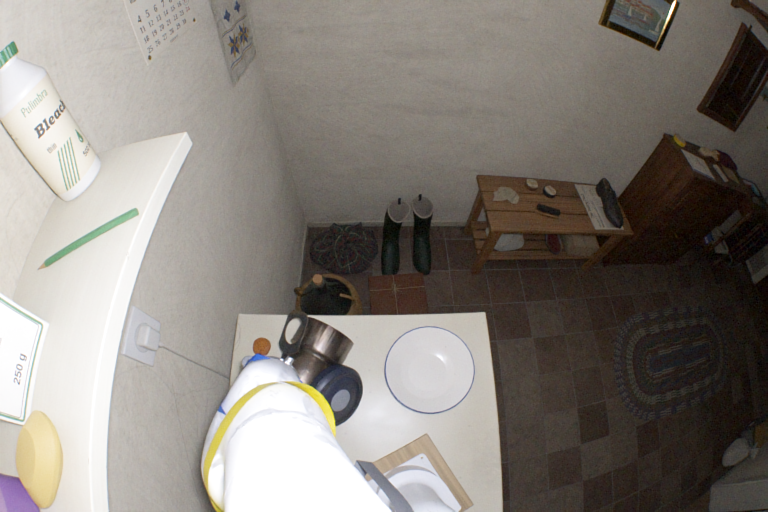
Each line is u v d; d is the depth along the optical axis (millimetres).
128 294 200
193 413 551
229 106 737
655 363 1394
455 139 1288
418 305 1377
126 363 374
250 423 167
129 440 336
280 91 1047
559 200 1389
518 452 1221
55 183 201
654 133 1124
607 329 1520
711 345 1411
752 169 1134
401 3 773
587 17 725
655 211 1244
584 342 1488
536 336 1513
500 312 1579
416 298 1393
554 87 1015
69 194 221
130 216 214
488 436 547
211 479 168
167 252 516
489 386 599
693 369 1343
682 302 1597
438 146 1325
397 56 949
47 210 228
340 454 148
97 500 109
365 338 649
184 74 498
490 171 1456
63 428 125
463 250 1762
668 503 932
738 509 538
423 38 886
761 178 1175
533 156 1355
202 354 629
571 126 1176
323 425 189
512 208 1348
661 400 1273
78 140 207
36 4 100
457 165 1426
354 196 1611
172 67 451
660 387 1314
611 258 1646
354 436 548
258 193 1020
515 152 1340
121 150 268
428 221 1506
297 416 179
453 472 512
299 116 1160
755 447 753
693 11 519
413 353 625
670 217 1226
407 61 967
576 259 1750
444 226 1841
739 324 1477
